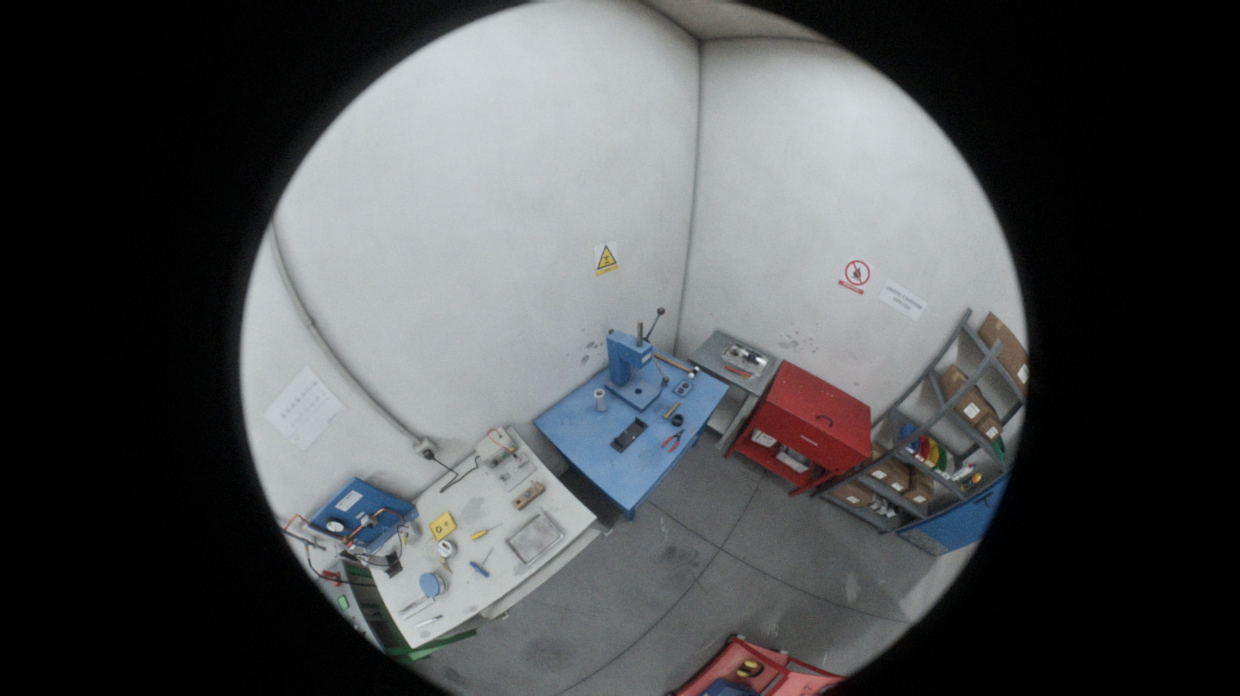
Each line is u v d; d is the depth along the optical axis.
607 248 0.939
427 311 0.506
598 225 0.834
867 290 0.813
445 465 0.757
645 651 0.645
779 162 0.744
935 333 0.569
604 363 1.375
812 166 0.647
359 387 0.375
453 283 0.535
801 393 1.156
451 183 0.368
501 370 0.830
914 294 0.603
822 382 1.215
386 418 0.474
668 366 1.404
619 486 0.871
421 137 0.218
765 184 0.876
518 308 0.766
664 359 1.423
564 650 0.616
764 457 1.509
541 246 0.705
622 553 1.208
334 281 0.236
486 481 0.771
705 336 1.817
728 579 1.015
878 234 0.617
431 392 0.614
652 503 1.487
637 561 1.165
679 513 1.422
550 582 1.010
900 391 0.860
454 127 0.261
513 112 0.334
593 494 1.535
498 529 0.631
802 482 1.314
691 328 1.868
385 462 0.506
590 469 0.926
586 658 0.583
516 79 0.248
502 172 0.452
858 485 1.083
